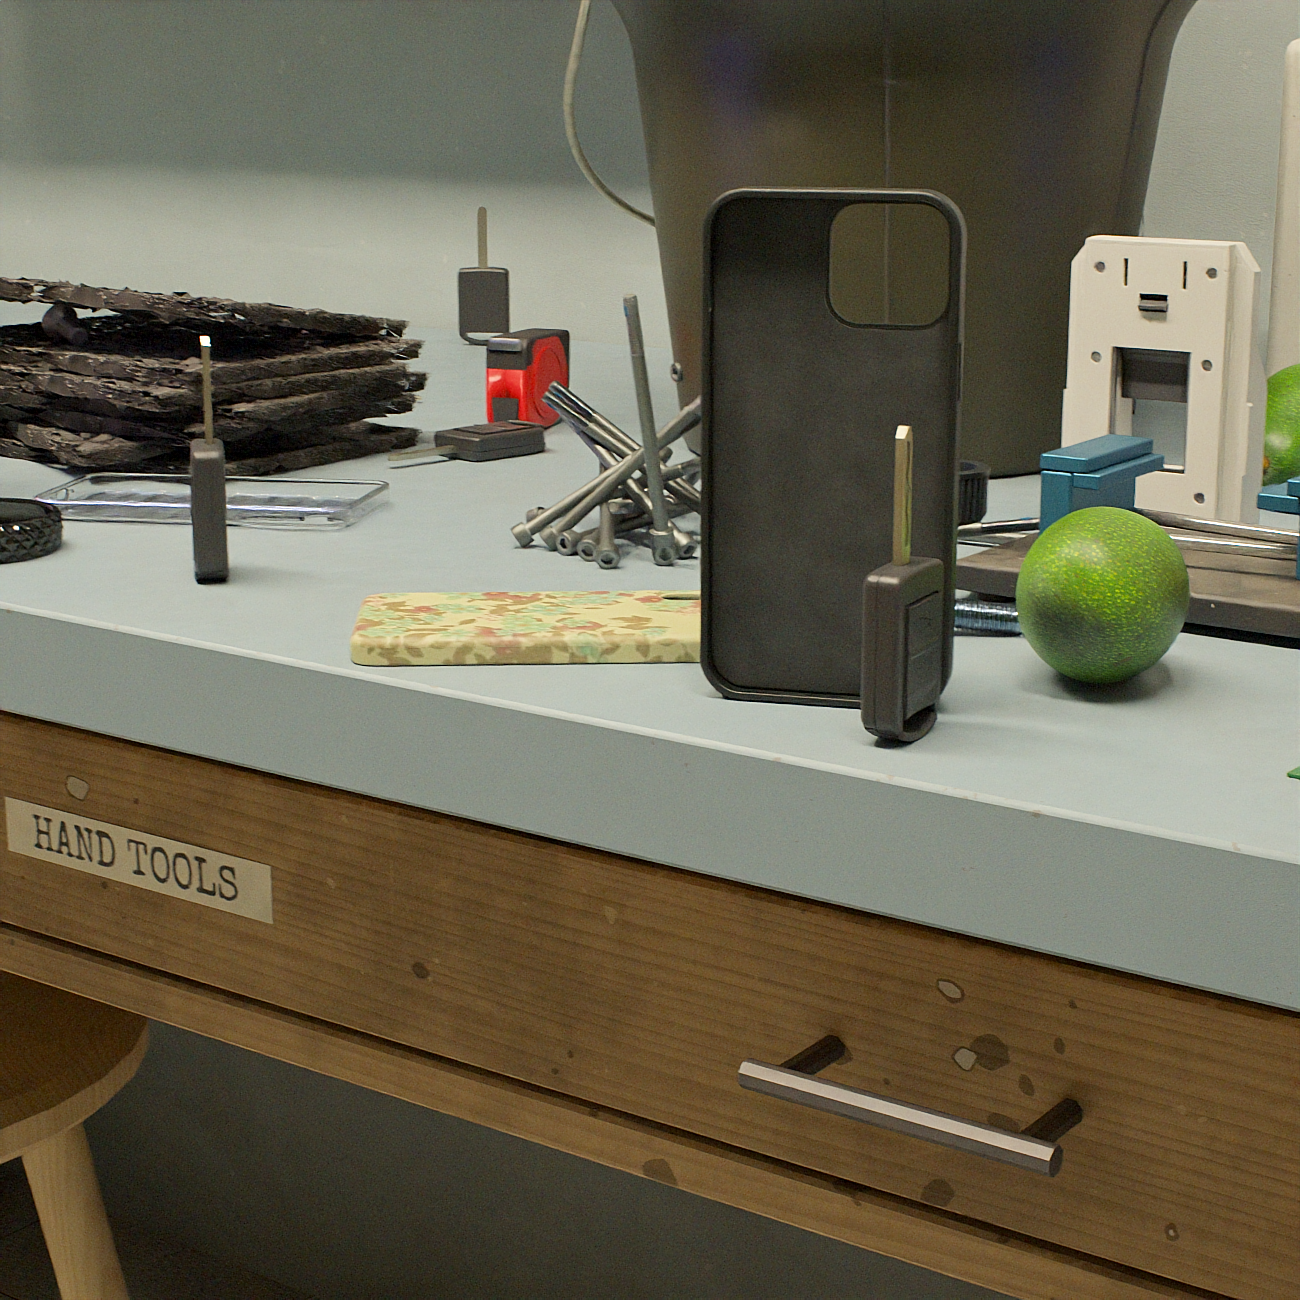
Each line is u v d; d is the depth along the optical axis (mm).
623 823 777
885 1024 795
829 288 767
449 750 815
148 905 997
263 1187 2152
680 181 1201
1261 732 761
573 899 862
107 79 1993
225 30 1907
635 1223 1903
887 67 1116
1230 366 1001
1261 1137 723
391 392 1271
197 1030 995
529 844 870
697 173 1186
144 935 1002
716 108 1162
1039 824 689
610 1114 875
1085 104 1146
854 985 799
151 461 1199
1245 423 1002
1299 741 751
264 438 1256
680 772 760
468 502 1139
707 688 813
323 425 1237
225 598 944
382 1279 2085
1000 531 990
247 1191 2166
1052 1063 760
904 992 788
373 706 831
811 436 779
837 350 770
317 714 848
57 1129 1180
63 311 1270
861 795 722
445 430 1266
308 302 1912
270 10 1876
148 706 898
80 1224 1313
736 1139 841
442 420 1385
